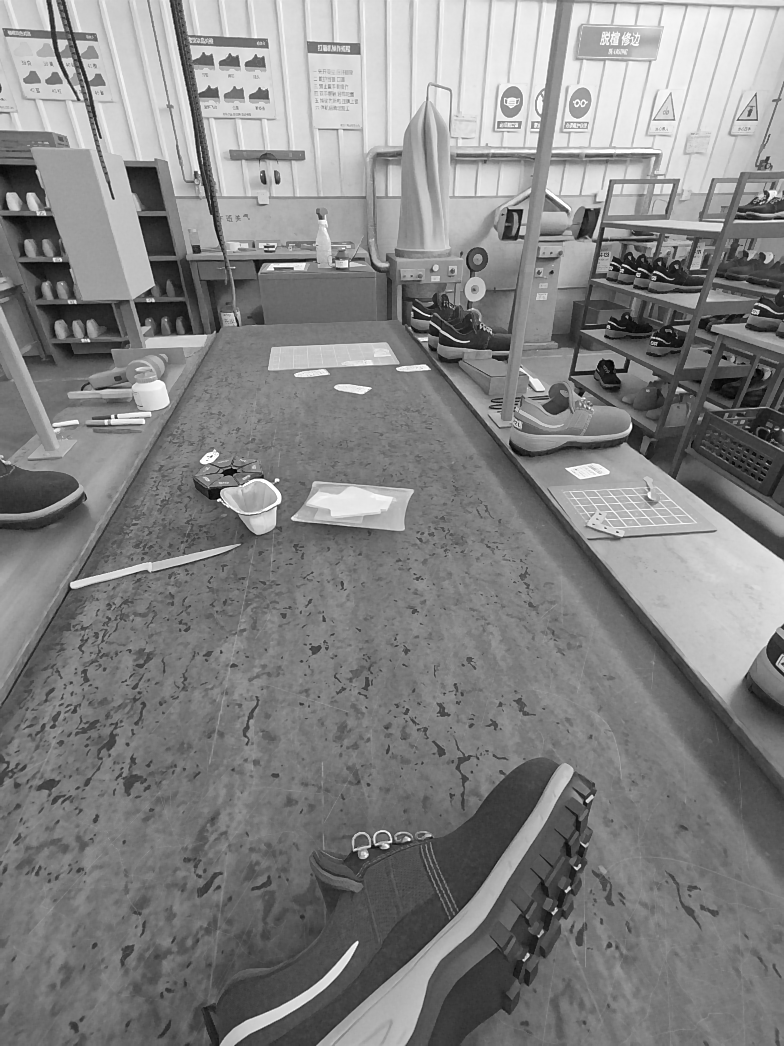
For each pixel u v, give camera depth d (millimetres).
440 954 305
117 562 778
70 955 379
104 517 868
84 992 362
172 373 1588
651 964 373
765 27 4054
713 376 2194
